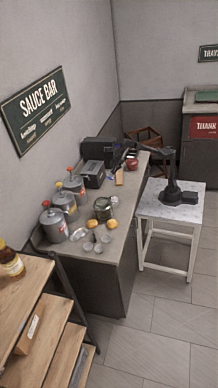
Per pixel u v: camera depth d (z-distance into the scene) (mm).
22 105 1292
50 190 1678
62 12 1623
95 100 2343
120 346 1850
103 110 2592
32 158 1445
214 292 2073
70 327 1471
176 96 2943
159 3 2403
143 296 2128
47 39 1485
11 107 1213
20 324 810
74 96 1904
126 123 3364
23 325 826
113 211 1698
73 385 1458
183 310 1993
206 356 1730
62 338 1429
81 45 1943
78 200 1753
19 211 1371
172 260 2367
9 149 1247
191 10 2371
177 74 2780
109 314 1950
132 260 1962
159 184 2018
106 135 2767
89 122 2247
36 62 1400
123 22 2592
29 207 1459
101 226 1602
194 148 2693
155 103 3069
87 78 2114
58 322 1151
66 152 1858
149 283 2214
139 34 2624
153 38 2612
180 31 2506
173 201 1815
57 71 1601
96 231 1574
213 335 1825
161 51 2672
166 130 3269
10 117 1212
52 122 1597
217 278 2166
